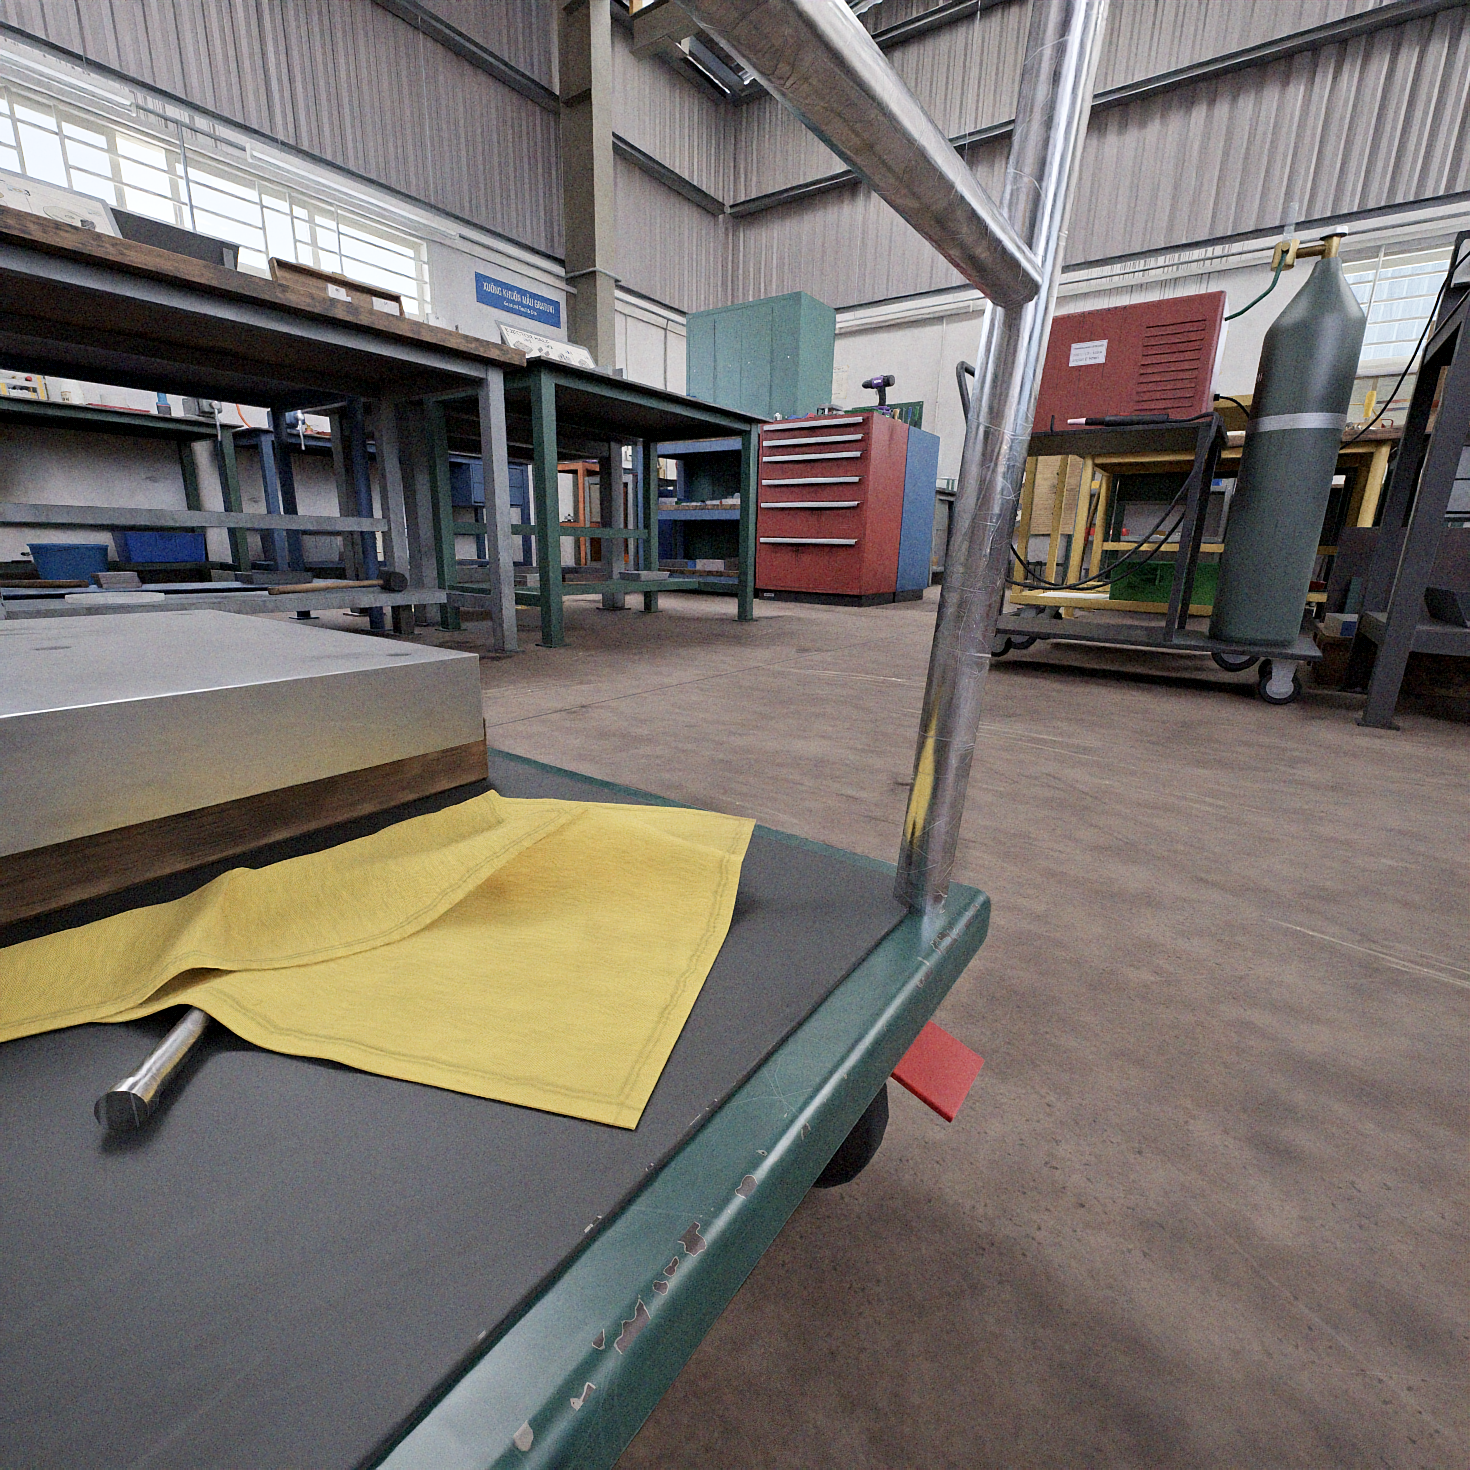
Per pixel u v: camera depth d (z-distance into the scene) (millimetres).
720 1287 174
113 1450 126
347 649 406
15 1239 163
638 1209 177
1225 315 1629
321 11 4273
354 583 2071
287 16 4159
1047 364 1802
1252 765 1148
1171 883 731
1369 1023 518
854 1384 288
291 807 375
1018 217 246
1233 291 5078
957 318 6172
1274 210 4975
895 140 155
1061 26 229
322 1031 231
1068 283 5604
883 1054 248
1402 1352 304
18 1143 189
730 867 319
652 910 308
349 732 348
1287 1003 539
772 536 4132
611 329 5827
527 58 5381
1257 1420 279
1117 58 5314
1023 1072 462
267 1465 125
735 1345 301
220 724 302
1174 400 1665
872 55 139
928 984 282
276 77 4147
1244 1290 328
